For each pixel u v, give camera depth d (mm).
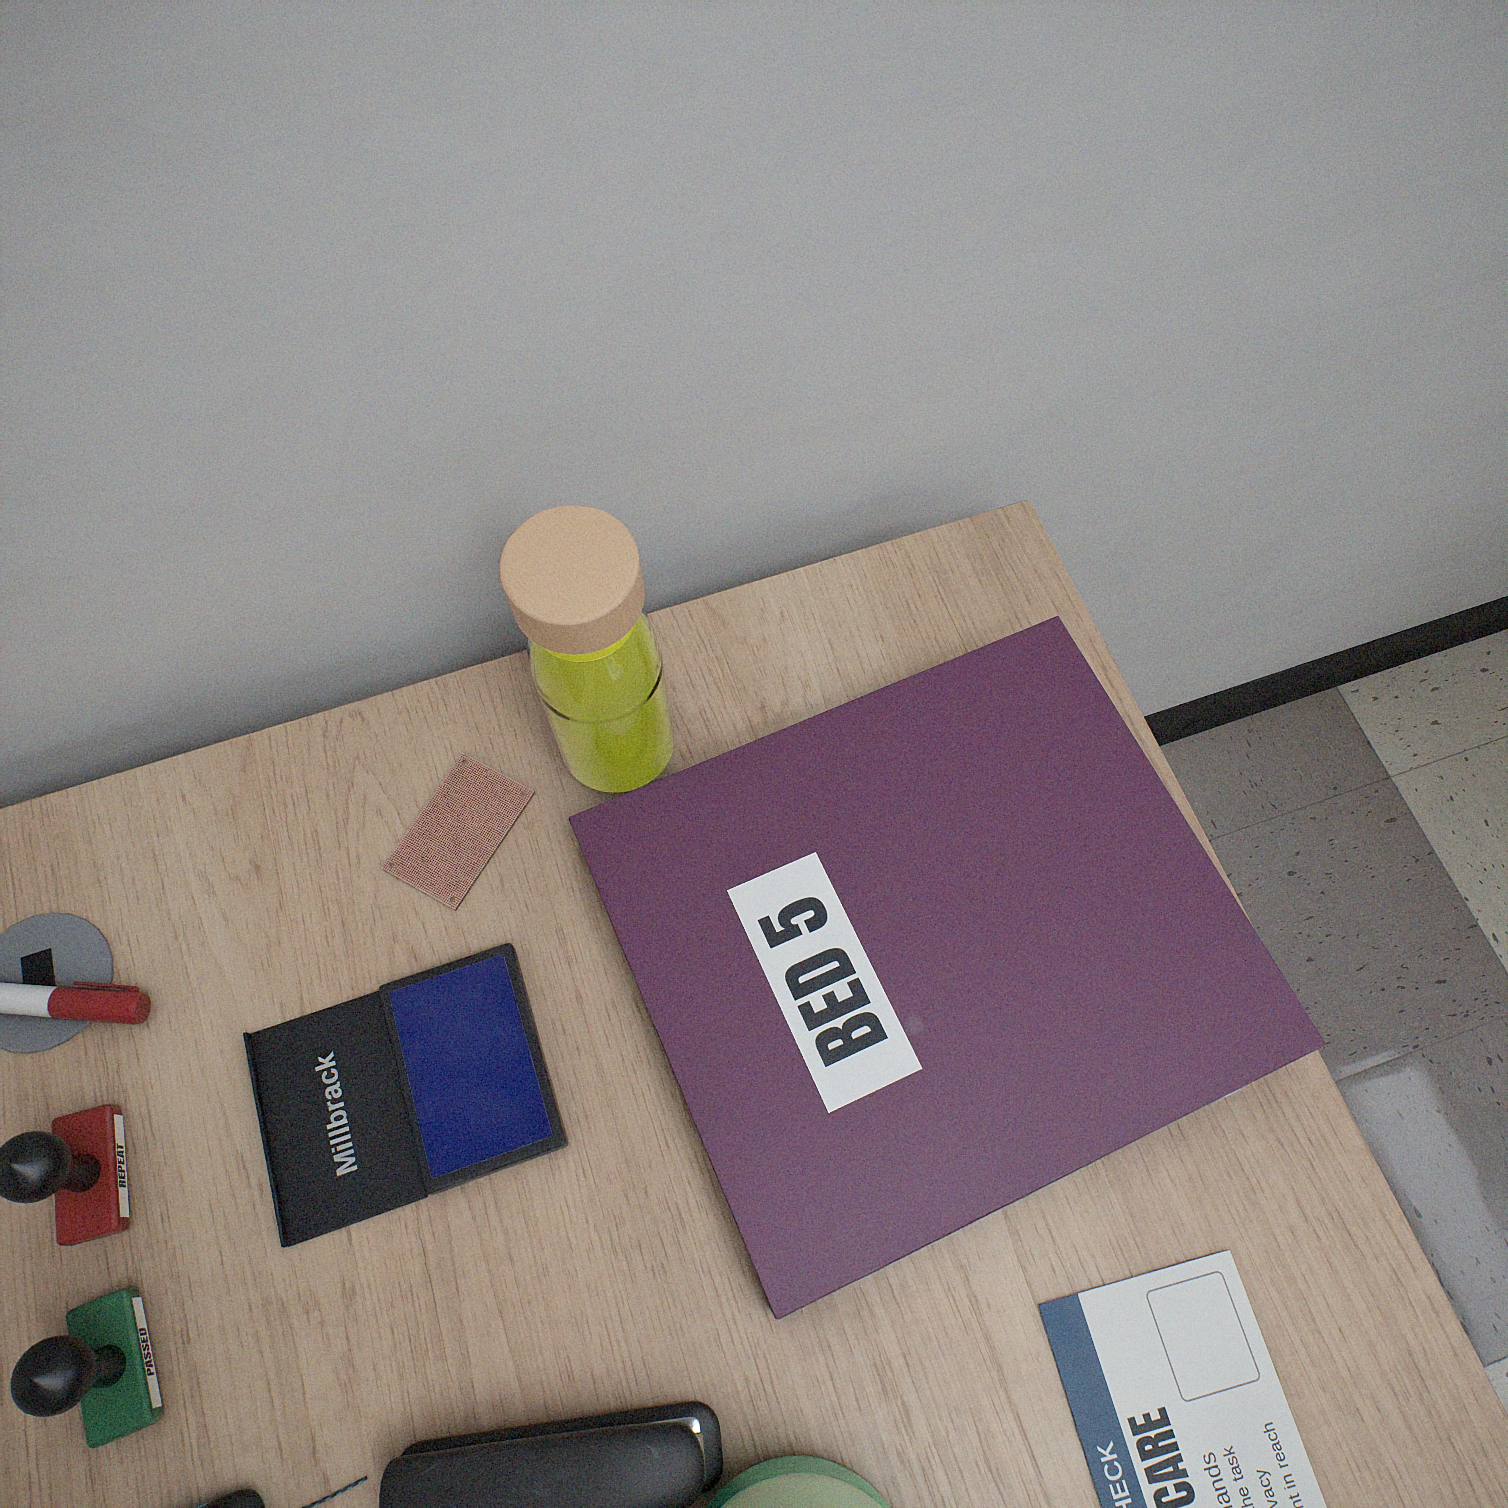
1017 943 594
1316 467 957
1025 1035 577
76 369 481
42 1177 531
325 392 536
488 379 563
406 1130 604
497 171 466
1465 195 696
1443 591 1365
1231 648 1290
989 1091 567
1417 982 1383
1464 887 1428
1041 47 501
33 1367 497
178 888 656
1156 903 603
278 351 507
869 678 707
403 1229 588
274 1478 547
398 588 686
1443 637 1525
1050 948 593
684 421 639
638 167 486
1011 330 665
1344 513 1061
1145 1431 554
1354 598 1280
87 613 614
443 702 700
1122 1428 554
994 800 624
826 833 617
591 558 508
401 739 691
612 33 431
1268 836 1452
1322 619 1307
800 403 659
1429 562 1258
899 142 520
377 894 655
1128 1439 552
